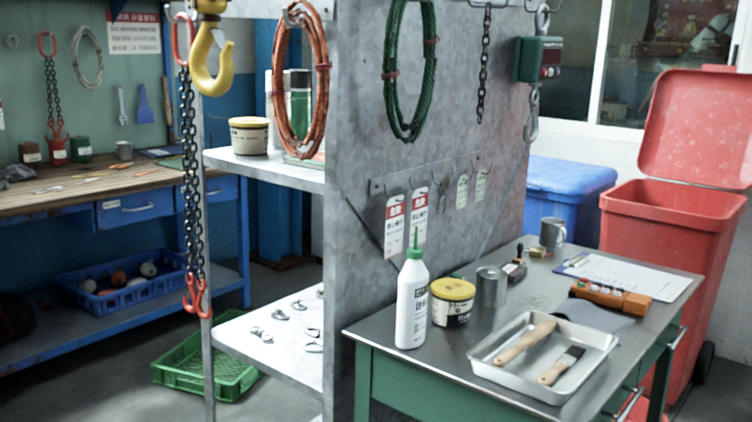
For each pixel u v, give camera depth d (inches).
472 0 63.48
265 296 142.78
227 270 137.97
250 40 155.32
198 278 64.33
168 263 136.81
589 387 48.57
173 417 98.33
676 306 63.68
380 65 54.54
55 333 108.11
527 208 109.42
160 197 113.82
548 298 64.50
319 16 48.20
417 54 58.50
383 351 53.50
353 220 55.86
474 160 70.39
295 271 157.73
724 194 106.48
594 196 107.74
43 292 123.83
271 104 66.12
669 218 94.53
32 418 96.87
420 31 58.16
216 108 151.33
